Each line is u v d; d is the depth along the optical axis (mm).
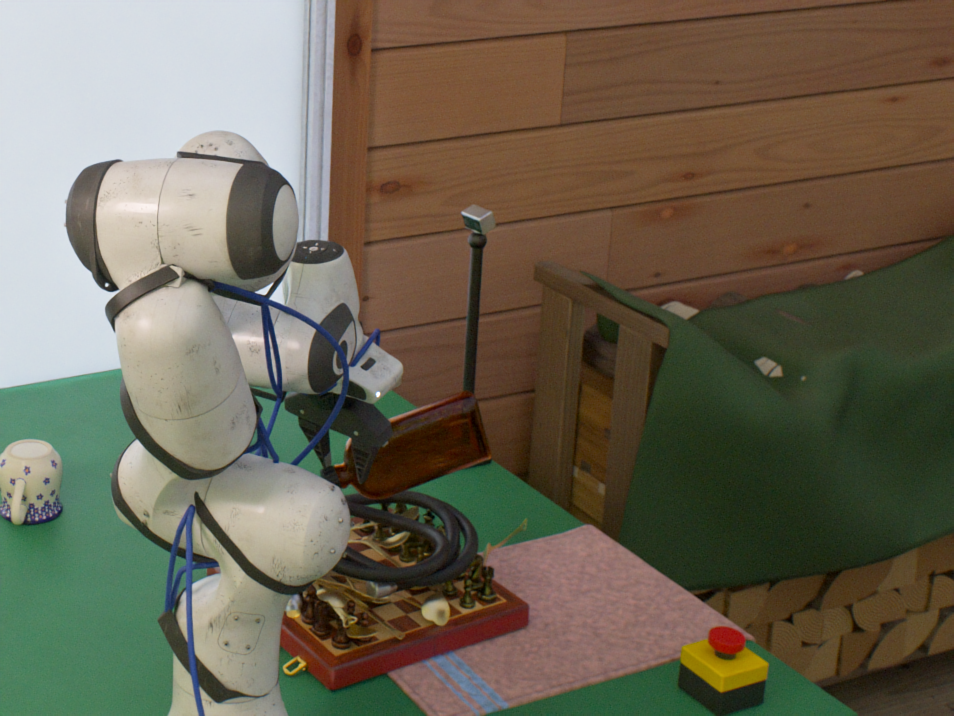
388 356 1885
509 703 1854
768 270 3469
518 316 3235
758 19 3268
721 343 3149
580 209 3222
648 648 1960
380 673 1908
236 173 1428
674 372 2815
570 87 3132
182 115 2734
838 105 3414
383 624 1938
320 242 1849
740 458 2868
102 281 1486
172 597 1640
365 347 1880
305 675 1918
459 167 3082
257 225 1399
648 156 3253
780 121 3363
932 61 3485
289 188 1440
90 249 1466
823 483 2926
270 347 1775
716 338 3167
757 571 3018
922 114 3516
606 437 3089
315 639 1933
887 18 3401
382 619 1972
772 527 2959
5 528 2269
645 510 2918
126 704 1865
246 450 1526
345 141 2942
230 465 1526
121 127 2695
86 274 2744
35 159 2650
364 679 1909
